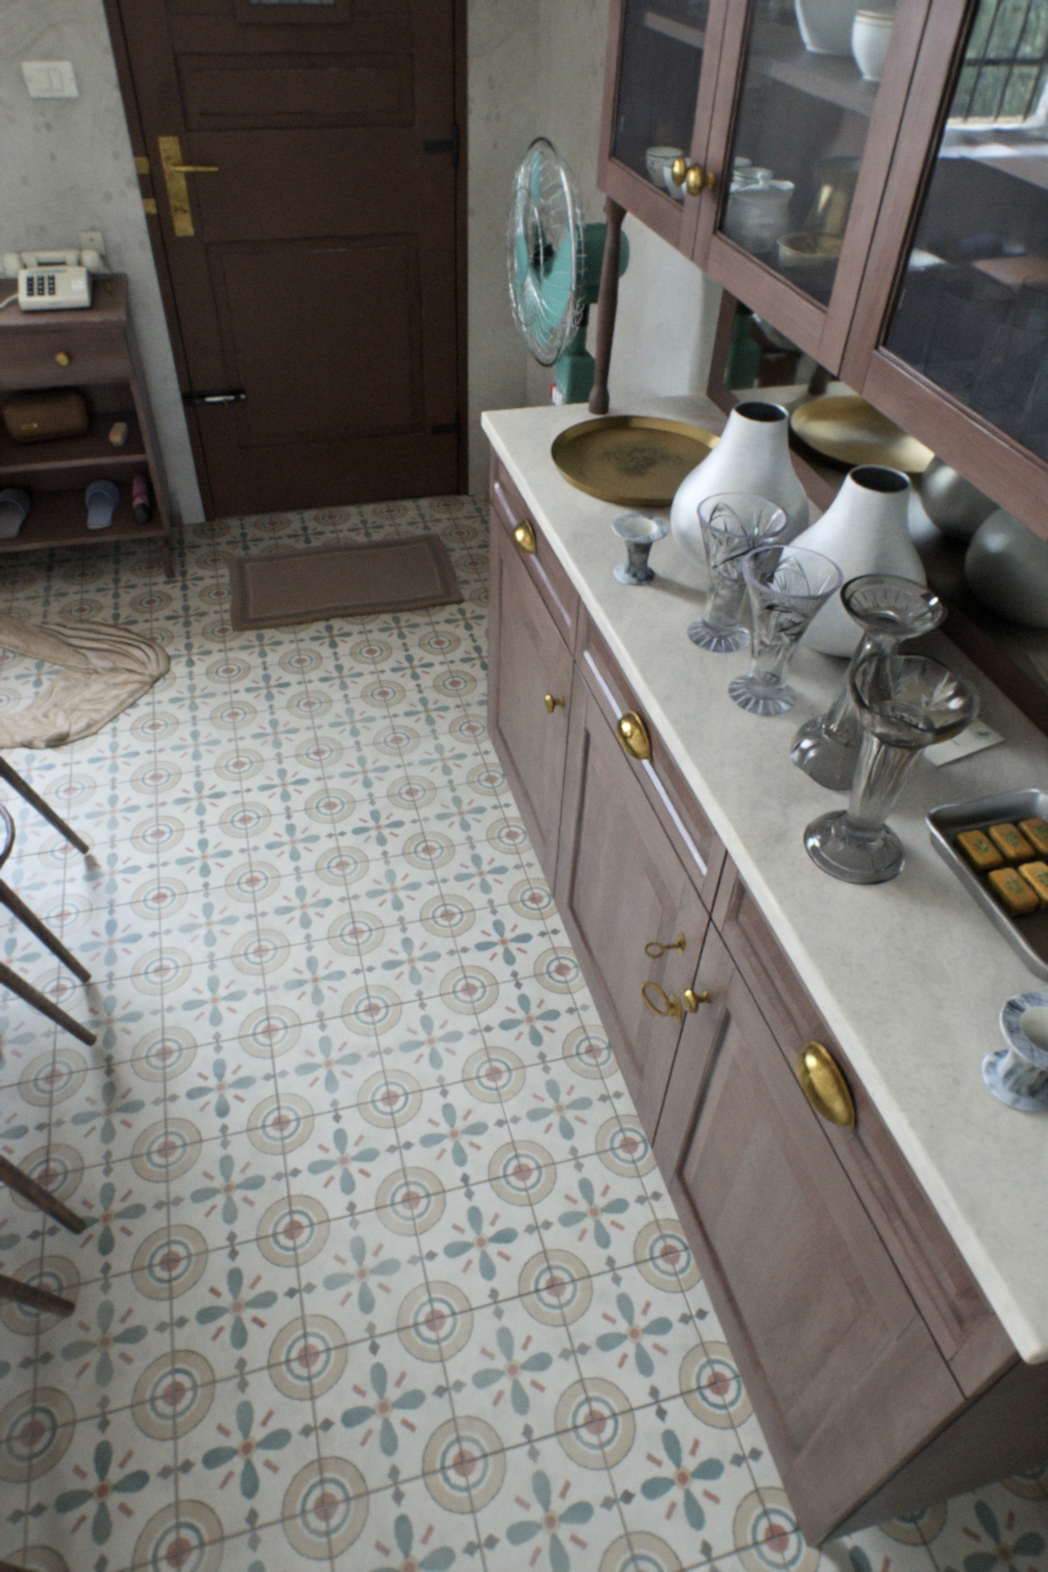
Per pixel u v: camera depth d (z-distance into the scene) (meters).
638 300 2.414
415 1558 1.398
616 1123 1.880
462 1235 1.722
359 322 3.151
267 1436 1.499
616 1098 1.917
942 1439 1.003
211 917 2.204
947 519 1.402
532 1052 1.984
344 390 3.279
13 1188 1.571
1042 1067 0.848
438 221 3.014
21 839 2.354
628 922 1.633
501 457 1.871
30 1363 1.559
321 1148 1.827
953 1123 0.895
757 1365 1.402
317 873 2.306
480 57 2.764
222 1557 1.393
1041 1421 1.105
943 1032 0.964
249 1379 1.553
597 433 1.899
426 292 3.139
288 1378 1.555
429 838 2.397
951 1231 0.848
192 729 2.657
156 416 3.167
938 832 1.110
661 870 1.439
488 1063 1.964
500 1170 1.807
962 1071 0.934
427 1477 1.468
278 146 2.780
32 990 1.792
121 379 2.733
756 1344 1.381
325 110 2.758
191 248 2.888
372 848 2.367
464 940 2.179
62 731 2.598
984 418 0.939
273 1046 1.976
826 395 1.636
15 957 2.111
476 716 2.732
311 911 2.224
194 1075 1.925
